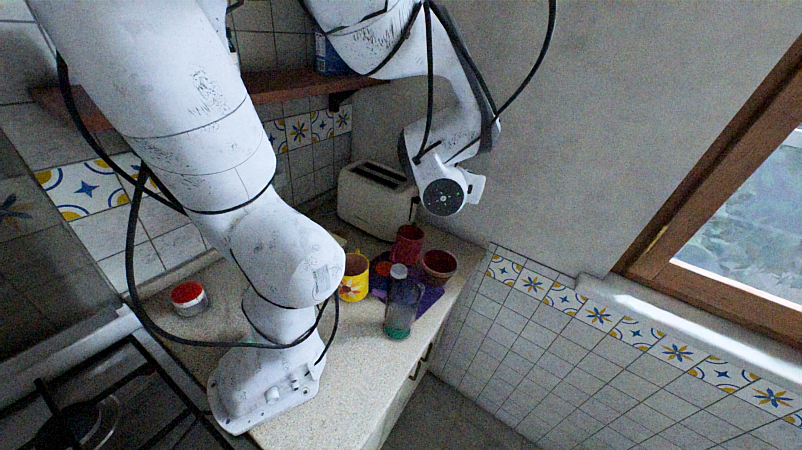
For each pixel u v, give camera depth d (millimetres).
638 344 847
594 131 677
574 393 1064
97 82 195
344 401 556
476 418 1387
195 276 753
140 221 617
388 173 959
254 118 276
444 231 1044
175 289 641
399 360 635
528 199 835
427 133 398
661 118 605
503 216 902
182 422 511
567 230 815
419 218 1093
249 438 526
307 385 561
